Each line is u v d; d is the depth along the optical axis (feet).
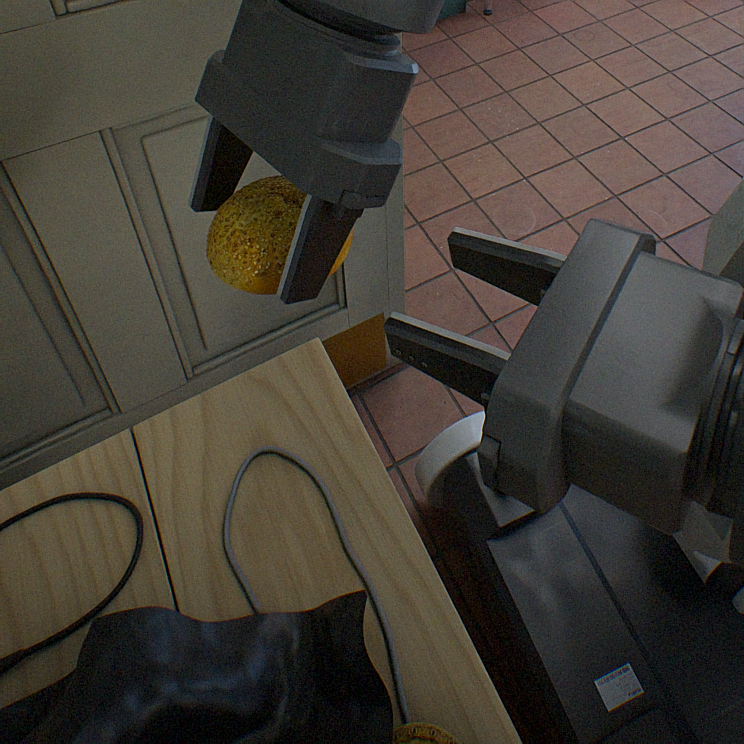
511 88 7.273
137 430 1.725
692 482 0.851
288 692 1.369
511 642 3.527
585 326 0.930
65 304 3.327
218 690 1.302
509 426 0.871
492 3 8.428
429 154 6.579
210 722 1.286
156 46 2.793
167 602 1.478
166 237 3.435
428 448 4.083
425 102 7.121
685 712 3.278
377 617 1.454
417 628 1.441
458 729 1.338
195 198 1.315
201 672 1.312
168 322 3.718
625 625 3.430
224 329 3.978
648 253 1.017
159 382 3.917
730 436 0.830
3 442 3.654
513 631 3.458
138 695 1.243
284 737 1.324
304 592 1.485
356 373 4.823
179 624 1.380
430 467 4.041
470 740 1.327
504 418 0.875
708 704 3.299
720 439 0.844
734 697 3.318
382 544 1.544
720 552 2.658
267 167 3.457
